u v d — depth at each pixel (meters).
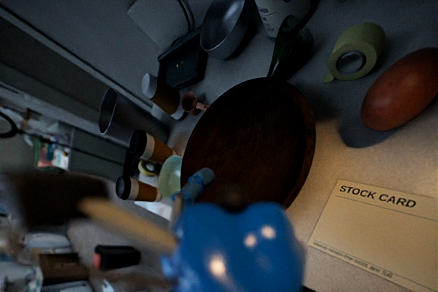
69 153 2.140
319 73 0.250
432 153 0.178
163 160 0.430
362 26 0.176
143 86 0.371
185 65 0.441
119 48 0.593
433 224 0.174
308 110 0.191
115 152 2.527
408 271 0.183
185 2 0.383
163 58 0.483
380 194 0.200
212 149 0.329
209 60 0.400
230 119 0.295
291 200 0.197
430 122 0.180
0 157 5.380
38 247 4.620
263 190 0.279
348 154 0.222
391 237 0.192
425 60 0.147
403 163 0.190
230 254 0.073
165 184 0.427
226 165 0.331
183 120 0.450
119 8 0.450
